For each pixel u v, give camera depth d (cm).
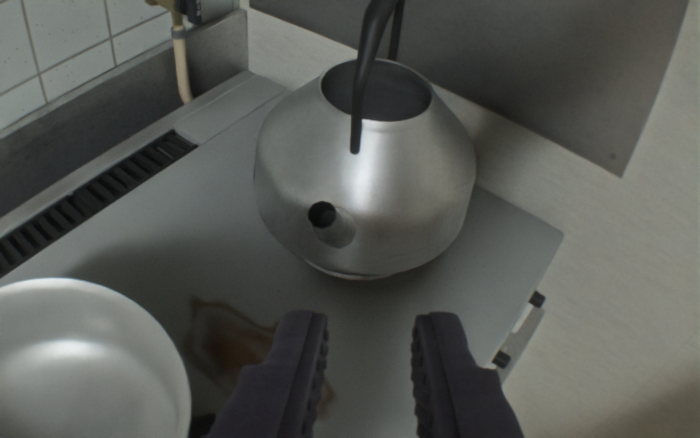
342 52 69.2
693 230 44.0
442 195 40.7
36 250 51.5
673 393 52.7
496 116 57.6
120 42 64.8
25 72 56.4
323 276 48.8
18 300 35.2
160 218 54.4
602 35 43.5
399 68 46.5
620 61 43.3
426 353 10.8
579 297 59.8
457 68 57.9
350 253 42.1
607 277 55.4
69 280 35.4
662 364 52.9
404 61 62.7
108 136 68.1
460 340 11.3
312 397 9.6
